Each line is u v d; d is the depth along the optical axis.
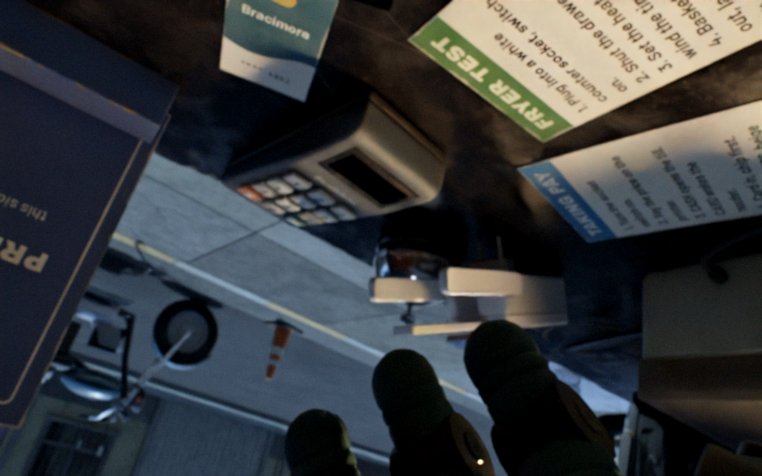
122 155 0.351
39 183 0.320
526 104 0.298
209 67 0.332
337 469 0.103
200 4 0.287
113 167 0.346
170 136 0.414
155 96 0.343
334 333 4.601
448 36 0.269
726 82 0.257
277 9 0.278
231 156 0.420
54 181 0.325
